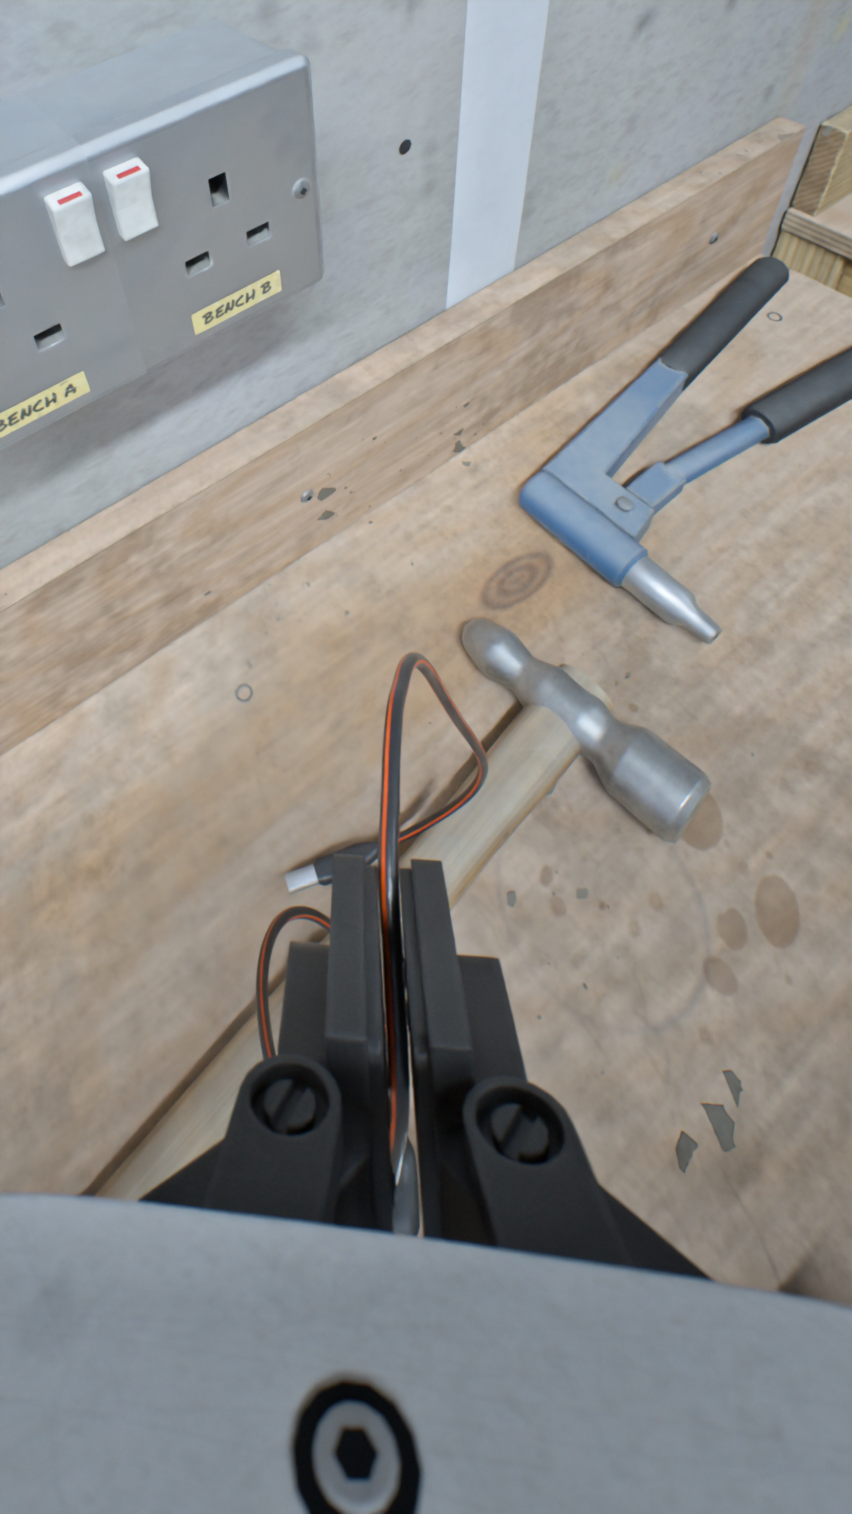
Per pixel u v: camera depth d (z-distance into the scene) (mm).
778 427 432
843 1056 269
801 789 326
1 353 227
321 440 386
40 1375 59
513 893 313
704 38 425
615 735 327
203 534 373
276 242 263
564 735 333
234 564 400
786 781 328
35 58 240
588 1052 278
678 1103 266
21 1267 66
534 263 436
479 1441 54
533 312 432
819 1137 256
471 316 413
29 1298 63
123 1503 52
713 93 458
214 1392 57
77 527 349
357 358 403
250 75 228
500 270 431
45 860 343
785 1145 256
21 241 213
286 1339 60
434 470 463
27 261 217
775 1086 266
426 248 388
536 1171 86
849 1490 51
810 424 452
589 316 469
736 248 532
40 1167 275
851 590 382
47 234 216
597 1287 62
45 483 331
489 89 353
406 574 418
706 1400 56
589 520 401
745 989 284
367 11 297
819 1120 259
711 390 479
